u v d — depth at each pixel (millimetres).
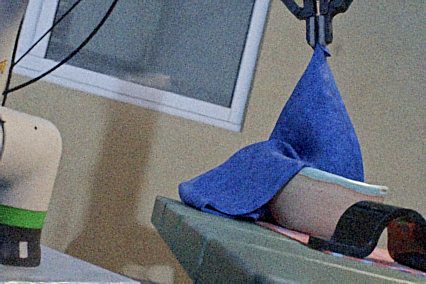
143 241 2410
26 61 2416
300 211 744
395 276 484
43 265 1213
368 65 2556
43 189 1174
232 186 783
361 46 2553
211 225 534
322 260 461
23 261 1150
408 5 2585
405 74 2578
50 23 2432
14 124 1108
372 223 569
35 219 1171
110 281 1220
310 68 819
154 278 2414
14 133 1099
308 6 840
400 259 623
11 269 1108
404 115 2575
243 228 602
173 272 2425
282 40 2505
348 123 794
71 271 1222
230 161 810
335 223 742
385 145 2560
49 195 1199
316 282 316
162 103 2490
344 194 726
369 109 2553
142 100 2479
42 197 1176
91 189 2385
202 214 665
